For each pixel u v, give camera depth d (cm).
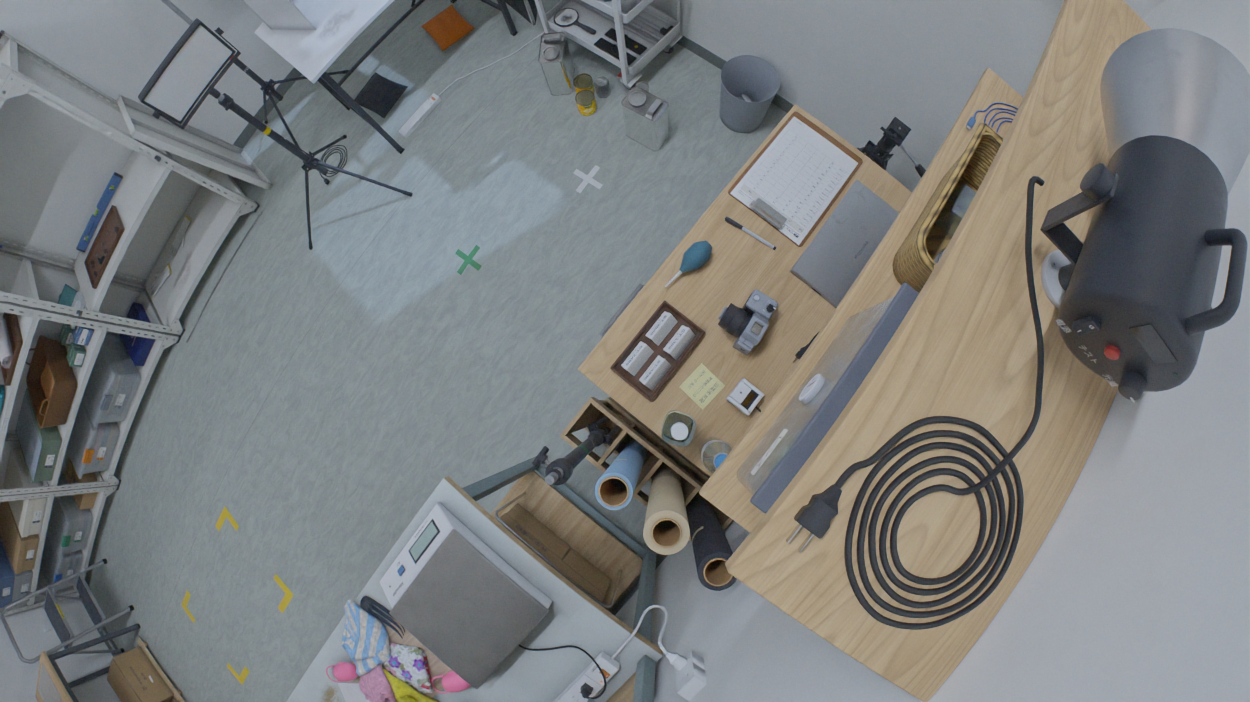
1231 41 31.1
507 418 184.4
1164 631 17.3
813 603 34.5
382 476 182.4
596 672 89.1
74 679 123.5
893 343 37.6
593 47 182.7
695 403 110.1
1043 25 84.3
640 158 197.0
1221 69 19.5
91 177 129.1
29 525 120.4
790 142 117.6
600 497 87.7
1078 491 34.0
